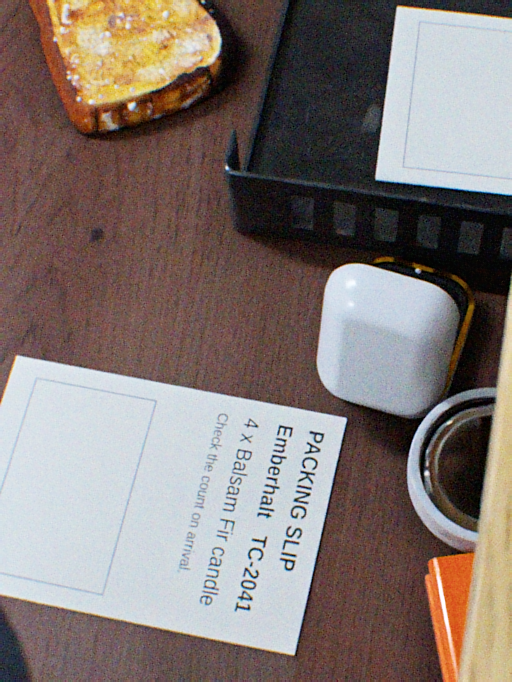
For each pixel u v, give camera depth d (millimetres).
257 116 996
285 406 916
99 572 861
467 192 987
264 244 966
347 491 894
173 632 850
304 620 857
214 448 900
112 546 869
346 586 868
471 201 984
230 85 1021
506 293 960
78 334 930
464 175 991
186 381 920
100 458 893
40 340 927
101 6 1016
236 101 1016
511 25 1051
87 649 842
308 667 845
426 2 1058
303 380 925
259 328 939
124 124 994
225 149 998
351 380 866
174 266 956
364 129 1006
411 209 917
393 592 868
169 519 878
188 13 1016
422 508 841
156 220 970
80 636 845
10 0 1047
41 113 1004
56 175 982
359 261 964
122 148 994
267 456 899
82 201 974
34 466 888
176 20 1013
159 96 987
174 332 935
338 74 1025
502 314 953
